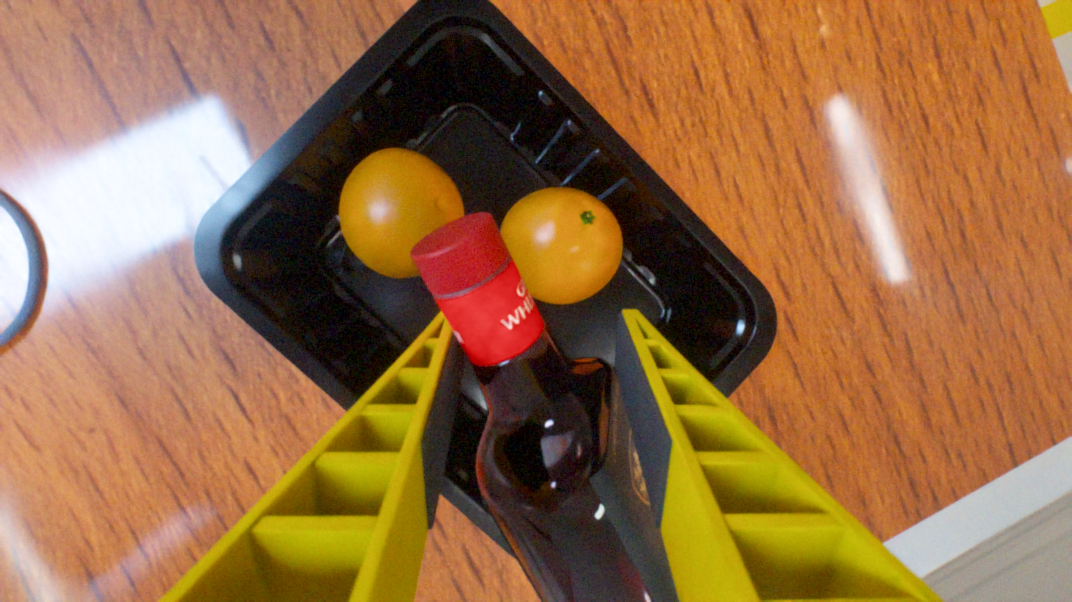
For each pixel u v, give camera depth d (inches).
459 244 4.51
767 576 3.15
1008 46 11.16
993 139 11.24
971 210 11.27
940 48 11.00
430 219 8.29
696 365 9.30
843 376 11.15
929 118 11.05
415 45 8.07
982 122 11.19
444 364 4.69
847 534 3.01
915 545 11.69
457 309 4.77
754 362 8.83
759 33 10.56
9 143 9.20
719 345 9.13
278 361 9.89
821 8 10.67
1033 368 11.64
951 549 11.79
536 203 8.61
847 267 11.03
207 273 7.82
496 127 9.94
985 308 11.43
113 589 9.78
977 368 11.49
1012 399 11.62
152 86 9.40
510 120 9.70
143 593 9.84
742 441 3.88
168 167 9.50
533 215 8.53
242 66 9.55
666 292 10.40
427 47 8.23
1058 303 11.62
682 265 9.47
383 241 8.21
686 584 3.41
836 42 10.74
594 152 8.66
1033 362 11.63
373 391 4.20
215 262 7.82
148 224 9.52
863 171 10.95
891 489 11.42
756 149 10.68
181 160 9.52
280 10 9.57
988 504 11.83
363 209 8.14
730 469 3.54
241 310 7.90
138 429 9.68
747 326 8.95
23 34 9.13
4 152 9.20
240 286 7.99
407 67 8.27
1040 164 11.39
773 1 10.55
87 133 9.33
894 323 11.21
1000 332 11.50
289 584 3.07
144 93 9.39
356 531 2.93
